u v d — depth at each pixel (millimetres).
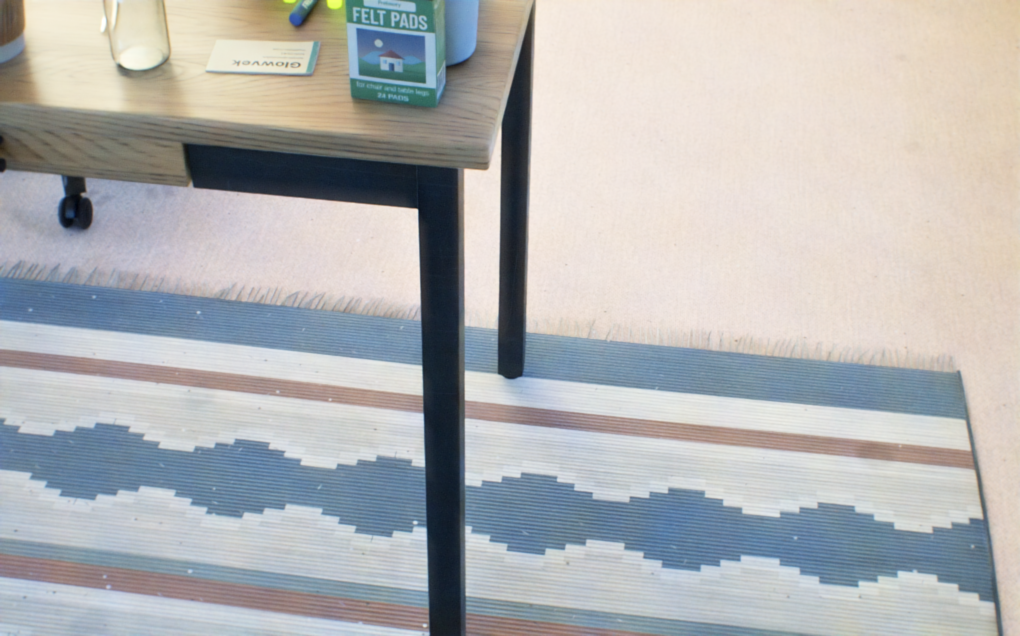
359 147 1202
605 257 2319
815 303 2245
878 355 2158
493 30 1327
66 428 2000
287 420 2021
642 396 2074
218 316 2183
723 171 2506
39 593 1786
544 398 2066
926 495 1942
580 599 1799
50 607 1770
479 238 2349
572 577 1824
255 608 1777
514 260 1957
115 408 2031
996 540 1892
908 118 2645
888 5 2960
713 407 2060
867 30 2882
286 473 1946
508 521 1891
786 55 2803
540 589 1809
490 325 2189
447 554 1542
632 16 2903
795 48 2823
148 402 2042
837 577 1833
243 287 2240
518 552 1853
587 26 2869
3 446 1971
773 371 2119
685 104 2663
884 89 2718
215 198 2414
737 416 2047
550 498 1923
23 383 2065
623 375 2106
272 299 2223
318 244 2328
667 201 2436
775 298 2252
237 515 1888
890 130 2614
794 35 2861
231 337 2148
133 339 2140
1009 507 1936
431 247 1295
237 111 1217
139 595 1787
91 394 2051
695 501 1924
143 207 2391
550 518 1897
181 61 1275
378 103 1231
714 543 1871
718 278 2286
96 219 2364
